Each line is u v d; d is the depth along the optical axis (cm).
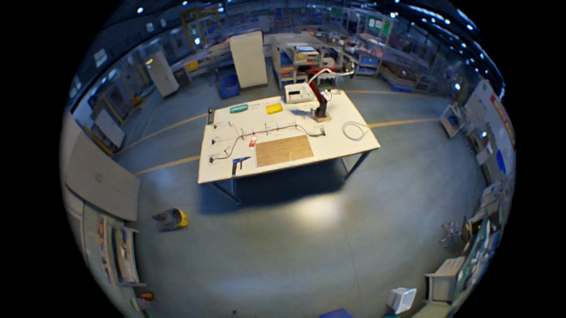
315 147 105.9
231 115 127.2
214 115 127.1
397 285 93.7
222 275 119.1
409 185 168.5
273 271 125.8
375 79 327.3
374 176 180.6
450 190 149.8
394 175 179.1
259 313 93.1
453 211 126.7
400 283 94.1
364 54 263.0
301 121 119.6
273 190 176.7
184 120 254.7
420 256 107.7
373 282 106.0
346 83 302.1
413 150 201.0
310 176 185.0
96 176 63.2
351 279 113.8
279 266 129.0
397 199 160.0
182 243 135.0
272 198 171.5
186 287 99.8
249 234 148.7
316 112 117.1
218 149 107.5
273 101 134.8
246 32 202.8
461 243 82.1
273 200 170.1
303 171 188.9
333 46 204.6
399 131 224.0
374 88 298.6
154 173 189.7
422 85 283.7
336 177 182.9
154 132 246.5
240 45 196.9
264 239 145.9
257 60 233.4
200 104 278.5
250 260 132.2
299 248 139.9
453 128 219.6
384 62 303.1
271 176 186.4
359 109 251.8
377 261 120.9
